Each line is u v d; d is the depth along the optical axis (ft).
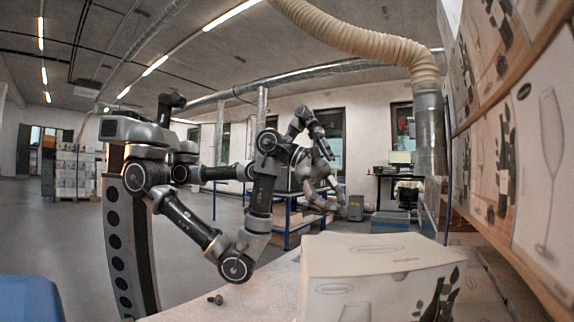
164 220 13.025
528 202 0.453
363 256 0.990
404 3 7.417
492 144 0.883
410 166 13.943
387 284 0.782
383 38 1.972
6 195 7.538
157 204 1.700
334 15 9.186
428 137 1.827
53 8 5.005
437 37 9.235
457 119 1.734
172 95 2.513
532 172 0.441
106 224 2.029
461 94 1.486
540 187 0.373
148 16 8.422
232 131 26.269
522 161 0.529
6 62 6.101
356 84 17.806
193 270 6.870
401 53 1.953
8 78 7.700
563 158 0.236
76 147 13.763
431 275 0.771
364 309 0.779
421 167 1.866
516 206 0.564
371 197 16.504
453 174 1.965
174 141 2.616
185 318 1.242
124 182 1.693
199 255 8.297
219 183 27.658
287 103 21.891
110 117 1.664
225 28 10.523
